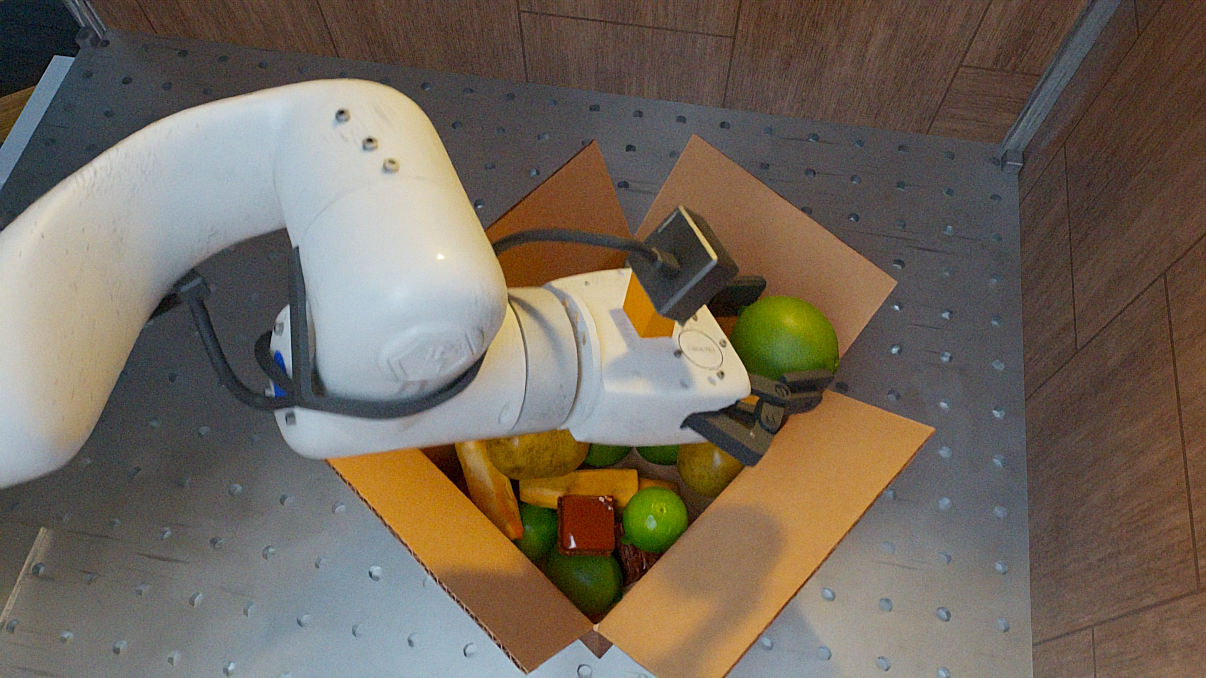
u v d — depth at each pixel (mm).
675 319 459
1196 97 655
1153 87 722
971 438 870
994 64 921
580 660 785
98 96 1067
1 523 834
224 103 370
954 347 913
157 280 390
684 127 1038
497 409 426
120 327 370
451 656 787
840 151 1021
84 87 1073
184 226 387
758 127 1037
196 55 1094
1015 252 961
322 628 799
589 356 451
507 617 581
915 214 983
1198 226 626
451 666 784
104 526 841
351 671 783
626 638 619
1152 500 631
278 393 406
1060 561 757
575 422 466
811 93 1004
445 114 1050
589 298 486
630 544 778
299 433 390
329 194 347
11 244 316
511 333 428
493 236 678
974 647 786
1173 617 585
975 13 870
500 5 968
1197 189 635
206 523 841
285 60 1089
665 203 762
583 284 496
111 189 351
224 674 783
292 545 831
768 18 920
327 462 607
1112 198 764
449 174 372
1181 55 686
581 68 1032
